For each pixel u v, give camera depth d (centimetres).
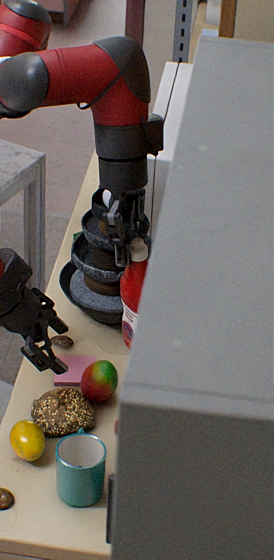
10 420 195.6
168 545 77.1
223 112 102.0
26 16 195.5
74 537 174.3
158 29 361.1
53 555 173.9
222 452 71.1
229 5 122.6
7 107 170.1
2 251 181.6
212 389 71.0
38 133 467.1
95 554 172.3
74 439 180.4
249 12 122.6
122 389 70.7
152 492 74.1
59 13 559.8
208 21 329.6
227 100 104.0
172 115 233.5
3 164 262.9
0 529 174.8
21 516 177.3
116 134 165.3
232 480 72.5
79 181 437.0
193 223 86.6
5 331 359.6
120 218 168.5
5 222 411.0
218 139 97.7
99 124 166.6
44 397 197.3
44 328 186.1
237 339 75.3
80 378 204.1
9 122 474.0
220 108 102.6
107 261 210.8
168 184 91.1
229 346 74.6
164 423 70.3
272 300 79.0
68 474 175.2
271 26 123.2
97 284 213.0
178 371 72.3
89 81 160.5
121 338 215.7
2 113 176.1
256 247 84.3
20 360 348.4
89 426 193.5
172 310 77.5
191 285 80.0
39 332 185.8
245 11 122.6
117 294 213.5
